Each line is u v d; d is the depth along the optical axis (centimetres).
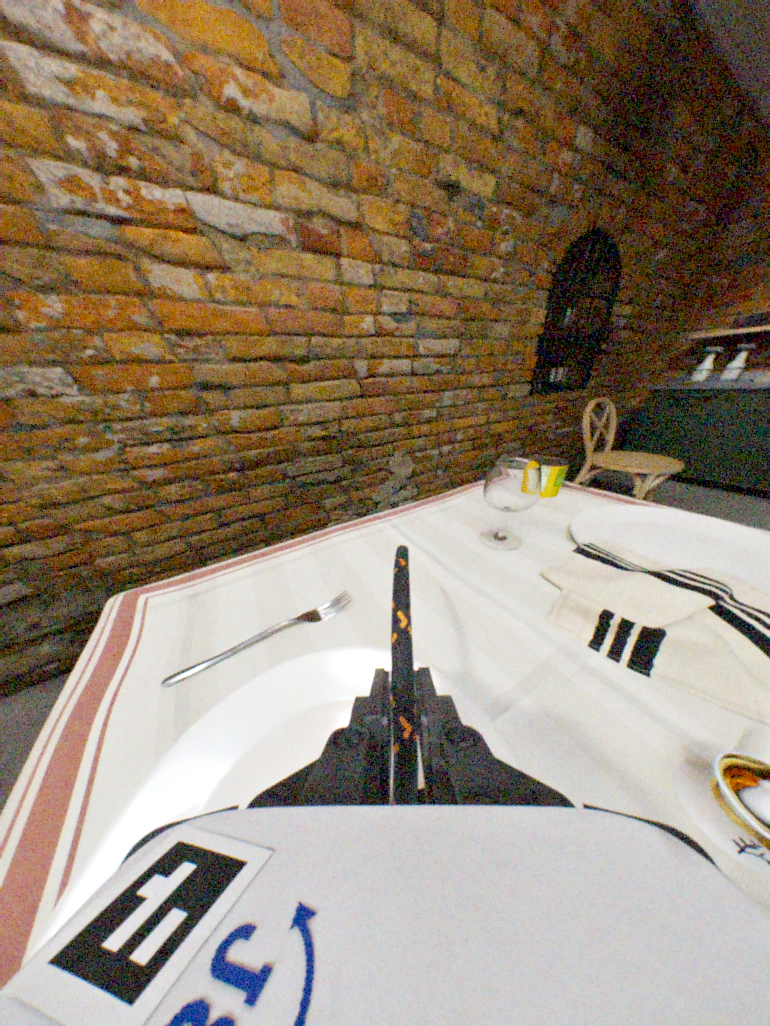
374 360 93.6
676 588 28.9
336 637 28.9
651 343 189.7
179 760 18.8
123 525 78.8
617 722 20.5
